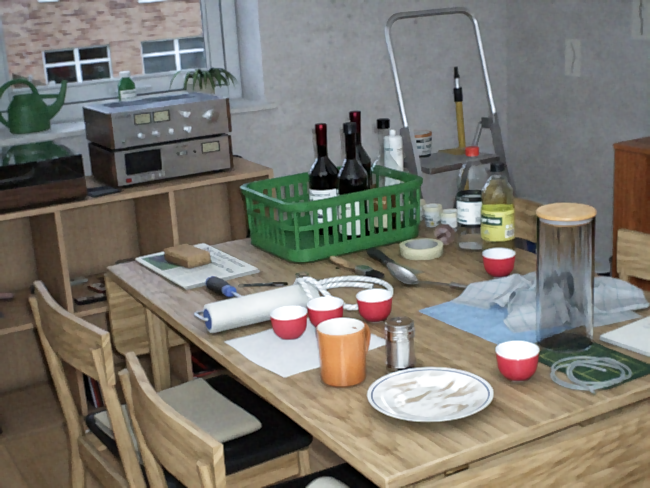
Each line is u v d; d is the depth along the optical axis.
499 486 1.457
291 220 2.627
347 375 1.667
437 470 1.425
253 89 3.973
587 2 3.969
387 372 1.720
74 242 3.564
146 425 1.623
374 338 1.877
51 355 2.213
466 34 4.317
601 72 3.975
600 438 1.545
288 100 3.954
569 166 4.237
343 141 4.123
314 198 2.539
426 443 1.472
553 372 1.671
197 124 3.374
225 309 1.938
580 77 4.081
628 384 1.626
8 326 3.145
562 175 4.285
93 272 3.624
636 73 3.818
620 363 1.690
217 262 2.377
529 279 2.127
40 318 2.178
